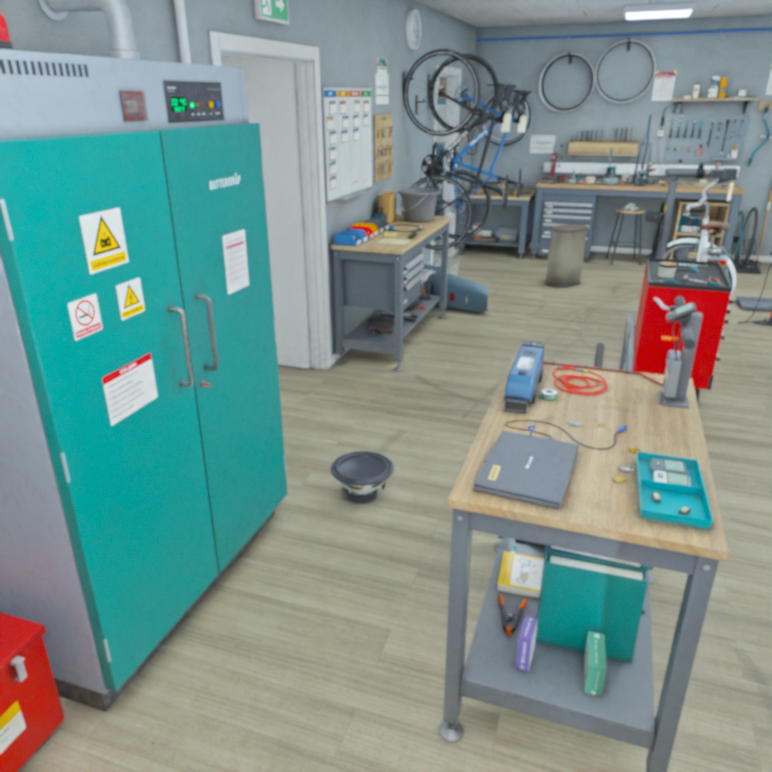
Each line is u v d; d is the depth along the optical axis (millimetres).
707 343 4040
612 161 7999
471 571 2782
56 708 2057
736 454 3683
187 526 2333
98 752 2029
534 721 2120
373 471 3259
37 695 1974
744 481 3427
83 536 1845
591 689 1894
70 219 1653
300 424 4031
